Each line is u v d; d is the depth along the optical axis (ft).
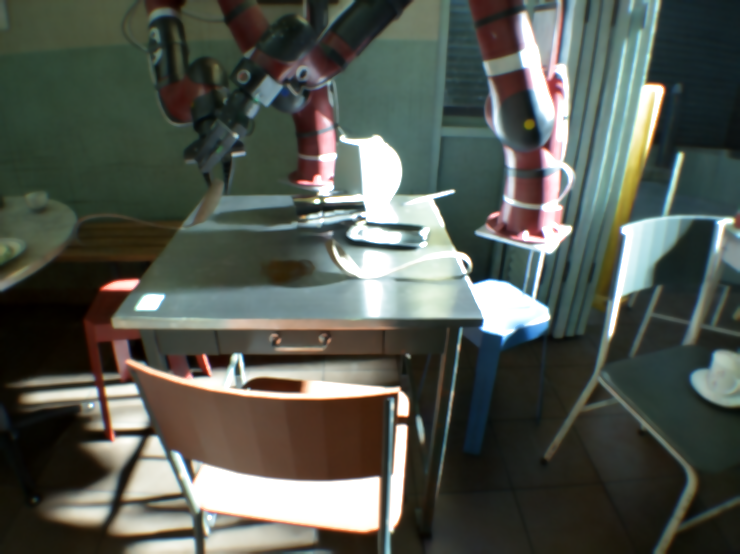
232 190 6.886
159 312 3.017
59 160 6.548
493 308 5.019
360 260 3.713
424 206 4.802
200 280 3.396
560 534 4.277
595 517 4.422
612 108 5.442
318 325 3.019
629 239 3.818
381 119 6.493
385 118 6.488
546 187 3.857
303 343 3.239
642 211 12.226
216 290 3.276
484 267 7.881
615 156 5.762
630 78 5.313
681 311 7.812
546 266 6.465
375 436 2.179
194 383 2.043
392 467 2.353
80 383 6.015
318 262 3.672
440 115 6.554
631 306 7.765
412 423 5.577
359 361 6.588
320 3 4.525
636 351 6.817
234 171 6.756
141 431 5.343
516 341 4.740
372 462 2.296
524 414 5.707
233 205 4.759
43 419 5.170
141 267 7.407
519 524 4.389
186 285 3.330
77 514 4.328
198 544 2.996
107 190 6.798
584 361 6.616
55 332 7.000
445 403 3.518
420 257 3.775
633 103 5.490
